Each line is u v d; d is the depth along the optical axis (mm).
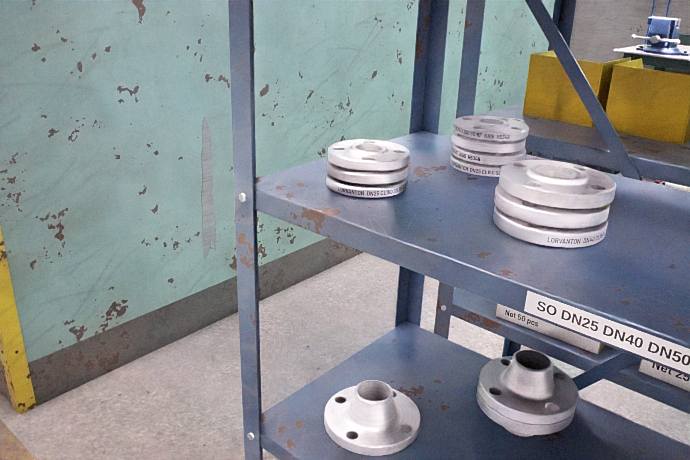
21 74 1486
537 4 1049
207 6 1838
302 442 942
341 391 1031
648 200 817
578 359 1187
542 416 892
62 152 1622
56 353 1769
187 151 1930
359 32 2389
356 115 2514
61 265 1708
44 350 1737
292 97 2212
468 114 1200
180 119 1878
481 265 617
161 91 1800
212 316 2208
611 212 770
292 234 2416
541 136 1124
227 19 1906
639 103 1138
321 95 2324
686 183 975
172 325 2077
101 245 1788
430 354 1172
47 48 1516
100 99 1662
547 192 644
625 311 540
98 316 1845
